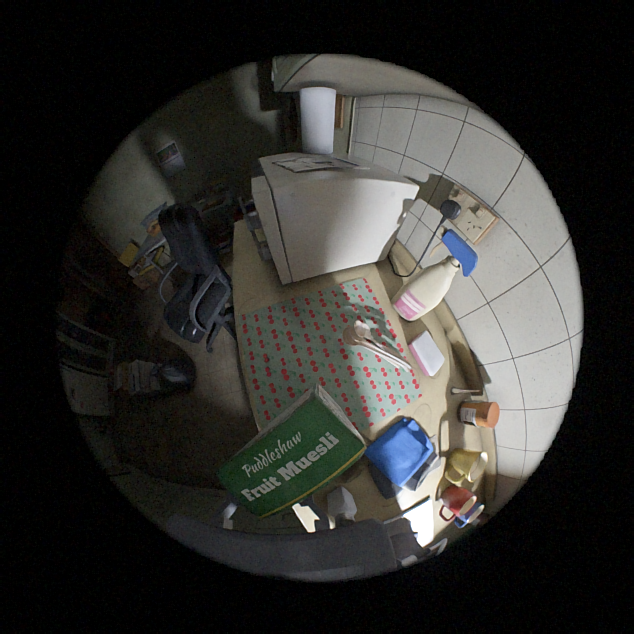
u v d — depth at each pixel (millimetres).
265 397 290
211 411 970
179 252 694
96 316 1175
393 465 202
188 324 719
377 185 198
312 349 336
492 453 147
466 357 287
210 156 846
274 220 216
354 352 333
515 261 122
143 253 849
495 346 204
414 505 154
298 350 335
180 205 425
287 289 405
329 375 312
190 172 881
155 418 836
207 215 979
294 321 364
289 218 222
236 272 434
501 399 176
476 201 139
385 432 255
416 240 366
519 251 107
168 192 911
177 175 812
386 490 183
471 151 86
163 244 1436
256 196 166
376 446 236
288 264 329
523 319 128
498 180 79
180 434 826
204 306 792
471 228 179
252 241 498
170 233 550
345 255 365
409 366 267
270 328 356
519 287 128
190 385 988
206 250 621
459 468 153
